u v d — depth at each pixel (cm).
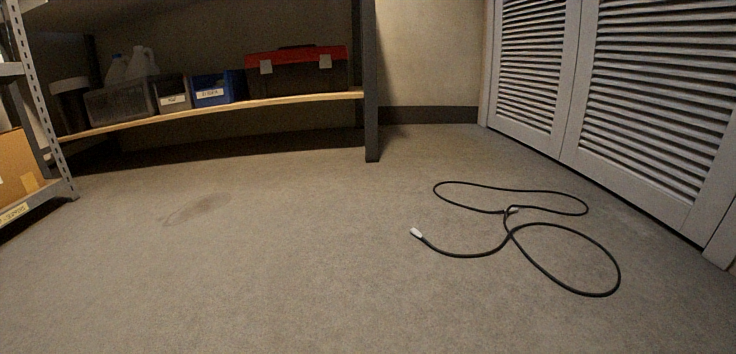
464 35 121.4
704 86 31.5
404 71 127.7
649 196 47.9
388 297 37.0
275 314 34.0
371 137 83.9
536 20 81.7
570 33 66.4
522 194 64.2
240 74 97.8
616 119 56.5
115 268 39.4
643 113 48.4
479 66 129.4
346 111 134.0
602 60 58.3
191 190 72.2
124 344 25.8
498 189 67.0
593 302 31.0
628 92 51.5
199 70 114.2
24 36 42.6
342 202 63.5
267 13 107.3
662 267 33.8
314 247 48.1
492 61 117.6
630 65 48.8
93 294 32.6
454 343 29.1
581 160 71.8
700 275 29.6
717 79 28.5
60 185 60.9
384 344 29.8
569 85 72.3
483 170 79.6
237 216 58.3
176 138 127.5
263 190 70.7
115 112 83.0
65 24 66.7
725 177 29.2
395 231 52.2
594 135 66.2
